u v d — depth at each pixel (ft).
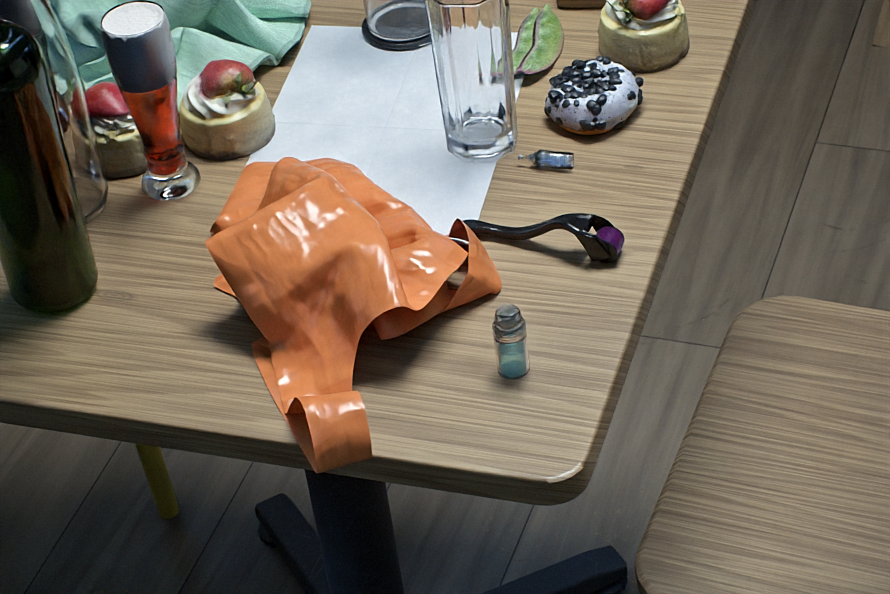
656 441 8.081
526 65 5.701
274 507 7.782
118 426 4.862
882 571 5.513
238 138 5.547
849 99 9.680
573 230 5.055
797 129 9.541
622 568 7.408
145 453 7.775
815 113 9.622
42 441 8.431
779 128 9.561
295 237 4.903
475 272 4.977
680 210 5.309
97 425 4.883
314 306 4.874
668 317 8.631
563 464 4.578
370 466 4.686
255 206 5.315
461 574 7.651
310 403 4.619
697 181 9.318
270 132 5.624
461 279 5.102
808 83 9.811
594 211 5.257
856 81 9.784
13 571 7.889
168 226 5.384
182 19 5.915
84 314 5.142
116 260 5.296
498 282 5.048
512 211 5.291
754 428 5.972
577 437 4.639
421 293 4.858
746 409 6.035
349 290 4.821
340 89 5.789
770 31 10.177
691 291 8.744
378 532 6.582
